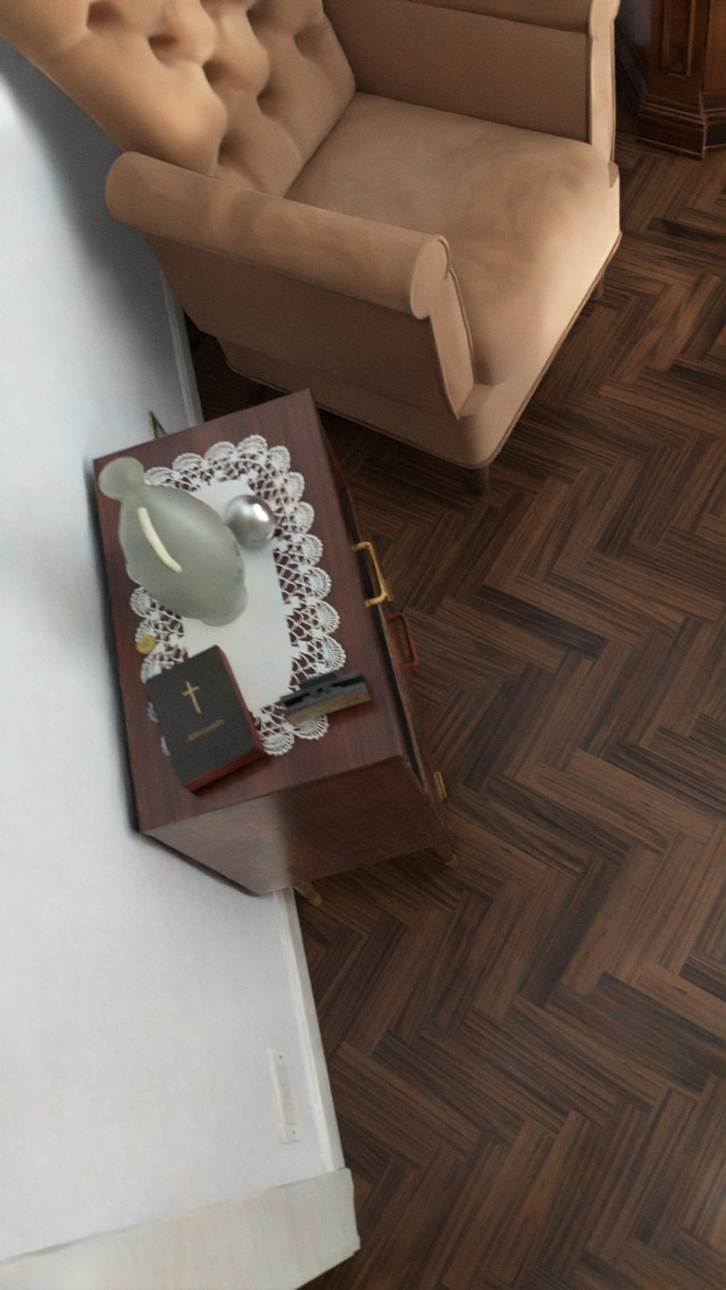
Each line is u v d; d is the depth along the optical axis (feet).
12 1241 2.426
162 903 3.949
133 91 4.960
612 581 6.111
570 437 6.557
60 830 3.293
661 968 5.231
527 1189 4.974
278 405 4.399
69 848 3.317
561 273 5.659
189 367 7.304
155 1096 3.396
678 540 6.125
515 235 5.441
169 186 5.037
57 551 3.964
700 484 6.237
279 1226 4.016
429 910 5.587
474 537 6.421
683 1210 4.806
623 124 7.490
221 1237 3.434
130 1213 3.007
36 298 4.609
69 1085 2.885
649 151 7.339
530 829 5.643
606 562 6.167
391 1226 5.035
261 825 4.063
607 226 6.151
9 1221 2.437
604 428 6.530
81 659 3.880
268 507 4.019
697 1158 4.875
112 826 3.702
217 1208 3.467
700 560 6.046
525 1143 5.052
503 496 6.492
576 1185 4.937
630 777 5.639
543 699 5.917
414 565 6.433
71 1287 2.499
